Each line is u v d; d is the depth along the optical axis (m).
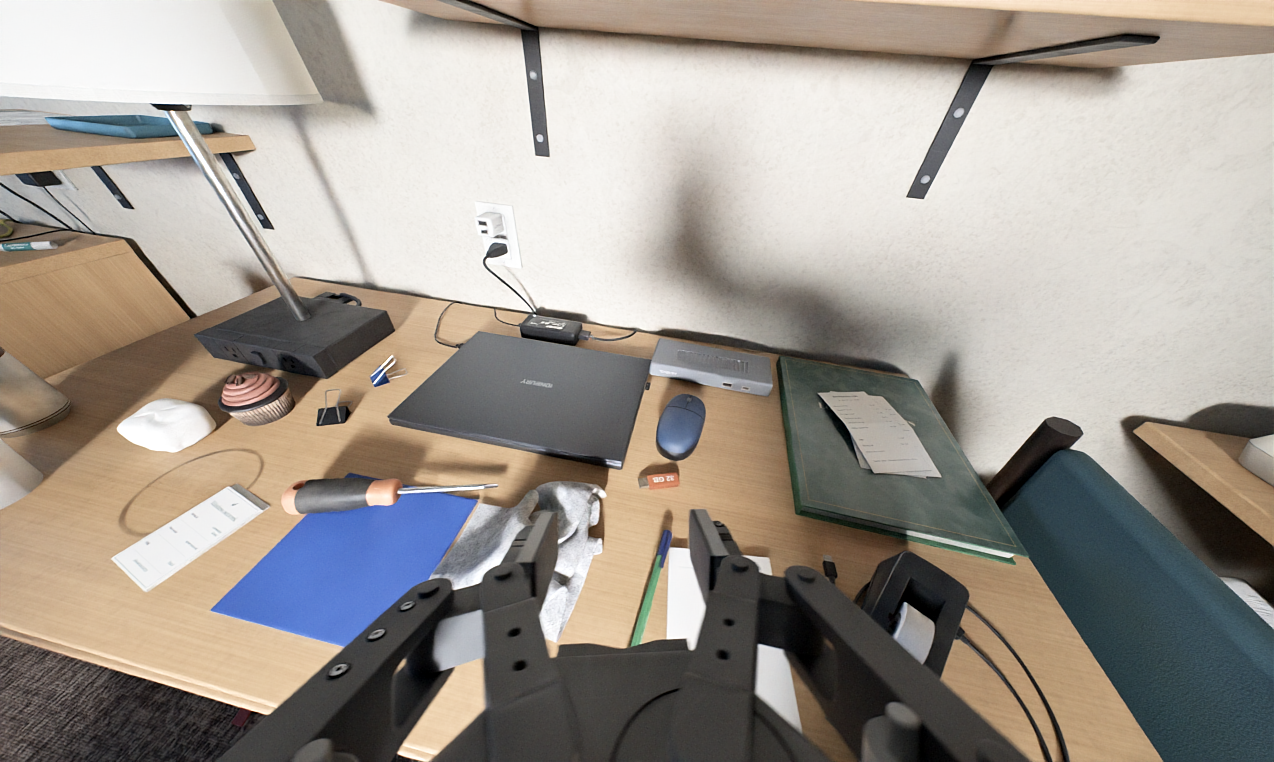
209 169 0.430
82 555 0.325
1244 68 0.377
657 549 0.367
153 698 0.764
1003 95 0.422
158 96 0.315
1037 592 0.360
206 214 0.737
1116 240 0.487
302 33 0.511
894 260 0.553
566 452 0.434
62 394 0.442
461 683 0.275
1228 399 0.591
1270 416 0.595
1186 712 0.285
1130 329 0.552
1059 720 0.283
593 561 0.353
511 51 0.481
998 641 0.323
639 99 0.487
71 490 0.371
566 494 0.363
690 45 0.444
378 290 0.778
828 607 0.092
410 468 0.421
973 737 0.061
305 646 0.286
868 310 0.609
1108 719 0.286
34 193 0.787
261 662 0.276
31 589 0.302
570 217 0.604
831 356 0.676
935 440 0.490
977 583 0.363
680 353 0.598
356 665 0.074
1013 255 0.520
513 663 0.069
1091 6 0.216
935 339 0.619
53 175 0.733
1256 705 0.249
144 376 0.507
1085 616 0.360
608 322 0.720
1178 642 0.291
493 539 0.344
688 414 0.474
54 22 0.274
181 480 0.389
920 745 0.064
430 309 0.708
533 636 0.076
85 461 0.398
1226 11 0.208
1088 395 0.630
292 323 0.555
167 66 0.313
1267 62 0.372
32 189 0.781
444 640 0.093
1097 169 0.446
